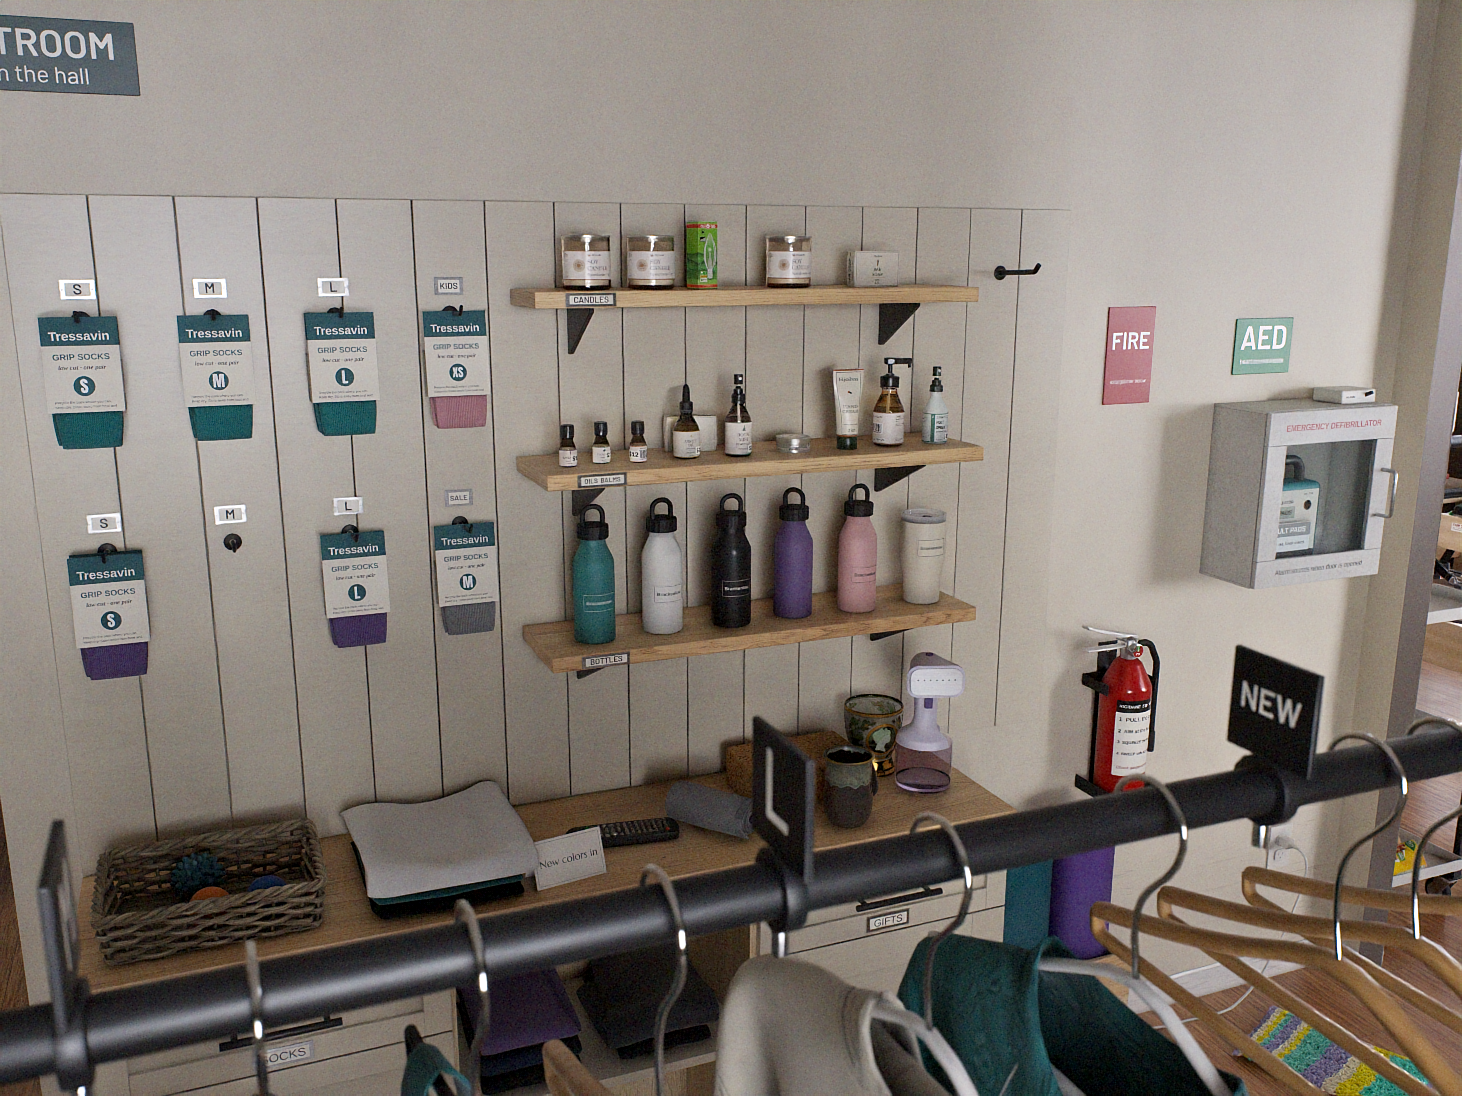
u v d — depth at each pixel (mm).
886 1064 666
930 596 2391
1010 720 2729
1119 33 2493
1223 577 2803
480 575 2163
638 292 2039
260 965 475
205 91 1908
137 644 1943
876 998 661
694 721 2434
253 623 2080
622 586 2318
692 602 2379
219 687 2083
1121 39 2498
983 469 2566
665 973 2321
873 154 2347
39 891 413
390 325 2064
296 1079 1916
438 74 2028
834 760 2277
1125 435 2709
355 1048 1942
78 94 1846
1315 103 2715
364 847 1975
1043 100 2460
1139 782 2772
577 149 2138
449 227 2066
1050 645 2752
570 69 2105
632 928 520
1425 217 2864
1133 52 2515
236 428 1958
